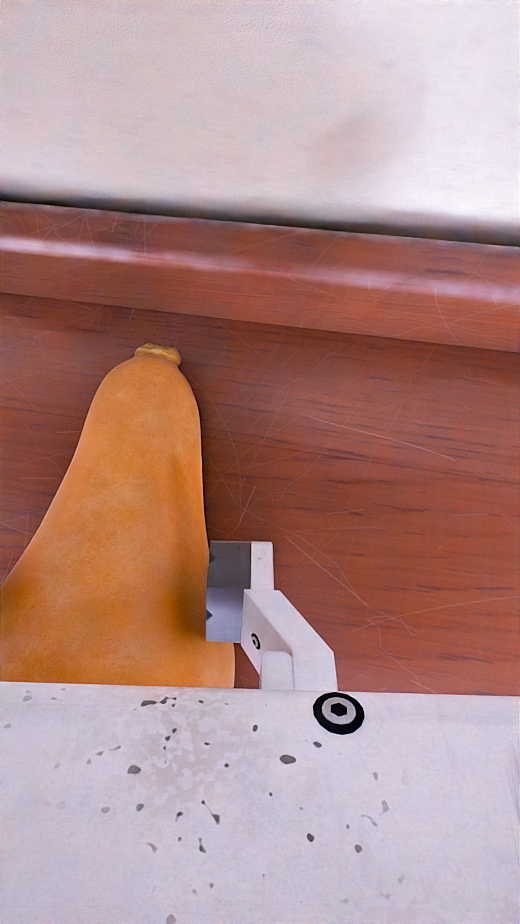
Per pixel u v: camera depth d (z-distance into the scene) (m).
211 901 0.079
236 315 0.195
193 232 0.160
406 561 0.188
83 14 0.107
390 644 0.187
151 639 0.139
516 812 0.090
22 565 0.153
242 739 0.096
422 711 0.103
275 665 0.117
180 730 0.097
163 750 0.094
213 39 0.108
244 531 0.197
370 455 0.193
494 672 0.181
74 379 0.211
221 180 0.155
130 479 0.160
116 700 0.101
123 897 0.079
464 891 0.082
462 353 0.191
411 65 0.106
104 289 0.191
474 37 0.098
